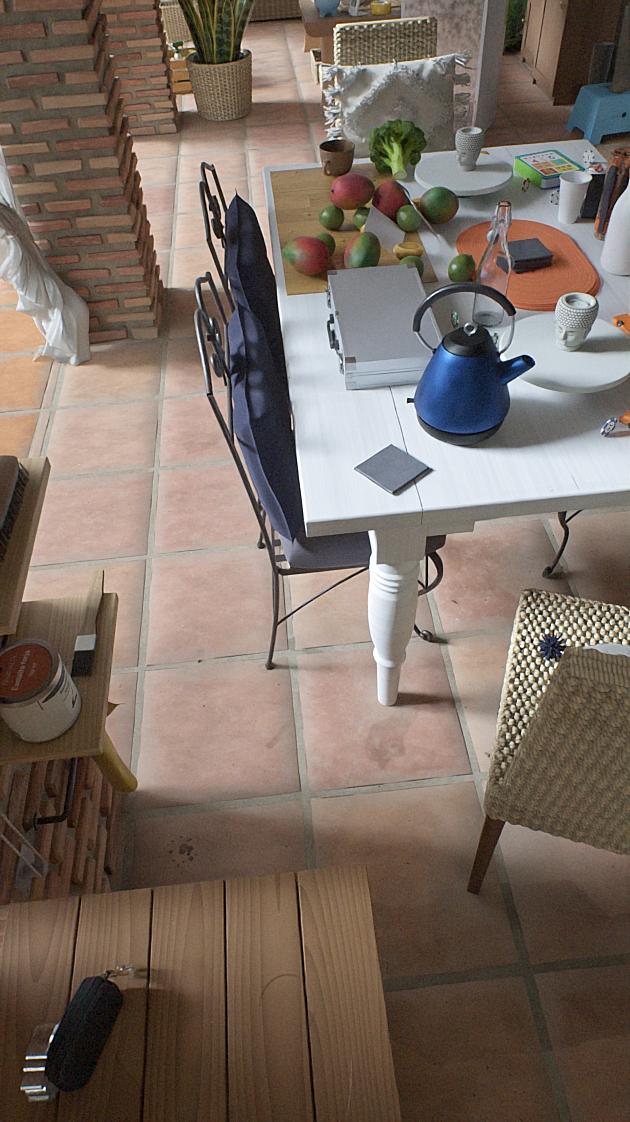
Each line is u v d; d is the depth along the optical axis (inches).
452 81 111.50
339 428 56.90
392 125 85.51
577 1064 54.29
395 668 69.15
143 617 84.03
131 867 65.36
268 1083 34.94
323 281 72.04
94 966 38.64
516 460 53.49
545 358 57.62
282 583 86.34
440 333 60.44
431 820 66.88
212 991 37.62
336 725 73.70
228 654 80.01
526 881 62.98
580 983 57.74
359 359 58.52
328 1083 34.83
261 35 245.46
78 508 96.54
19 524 36.19
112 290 116.43
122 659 80.22
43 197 105.68
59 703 40.07
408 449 54.87
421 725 73.26
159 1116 34.29
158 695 76.98
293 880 41.08
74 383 115.68
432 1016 56.70
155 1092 34.91
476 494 51.33
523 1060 54.58
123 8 168.09
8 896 42.75
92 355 120.81
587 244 74.79
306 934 39.20
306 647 80.16
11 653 40.14
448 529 54.59
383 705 74.95
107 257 112.38
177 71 204.33
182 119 194.46
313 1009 36.88
